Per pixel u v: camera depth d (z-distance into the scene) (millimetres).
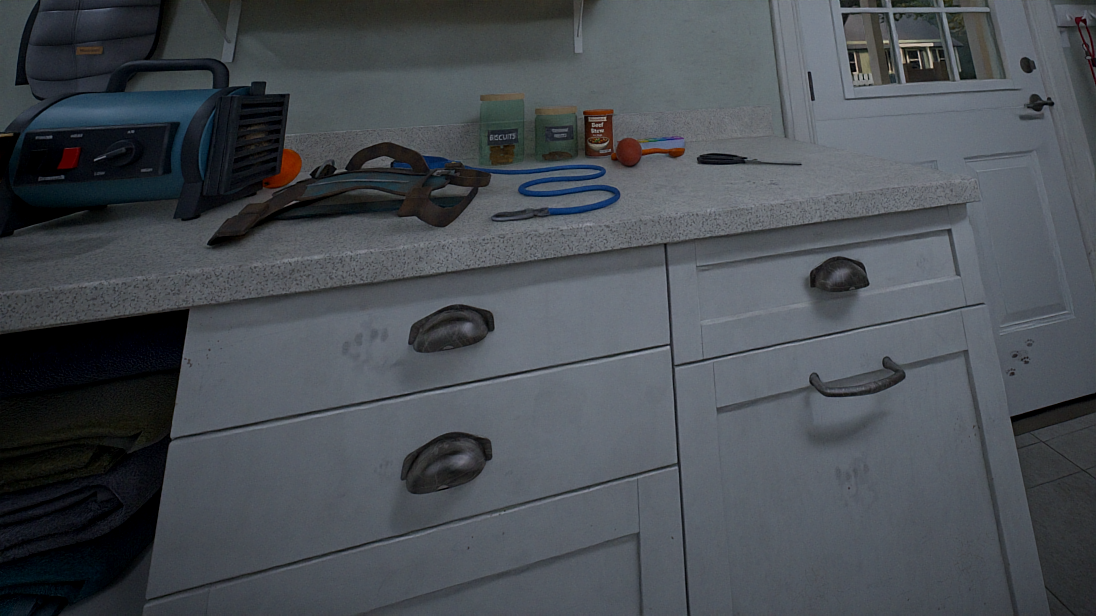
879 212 621
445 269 488
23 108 892
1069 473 1060
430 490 439
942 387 617
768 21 1326
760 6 1332
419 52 1085
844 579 535
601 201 597
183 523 414
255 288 447
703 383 542
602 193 671
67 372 516
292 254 471
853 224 634
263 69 1002
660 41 1234
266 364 453
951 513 581
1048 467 1078
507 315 511
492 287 514
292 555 426
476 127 1058
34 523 455
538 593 467
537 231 517
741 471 536
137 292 426
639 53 1212
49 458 472
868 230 637
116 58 901
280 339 460
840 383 587
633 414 517
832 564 536
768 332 573
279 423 446
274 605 415
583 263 542
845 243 624
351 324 477
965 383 626
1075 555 884
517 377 500
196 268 443
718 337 558
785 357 571
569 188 678
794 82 1281
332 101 1019
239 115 671
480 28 1131
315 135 979
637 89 1188
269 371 453
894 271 640
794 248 606
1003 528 584
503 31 1143
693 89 1224
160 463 510
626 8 1233
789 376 567
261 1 1032
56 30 867
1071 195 1437
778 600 515
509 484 476
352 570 433
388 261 477
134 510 475
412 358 482
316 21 1049
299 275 457
